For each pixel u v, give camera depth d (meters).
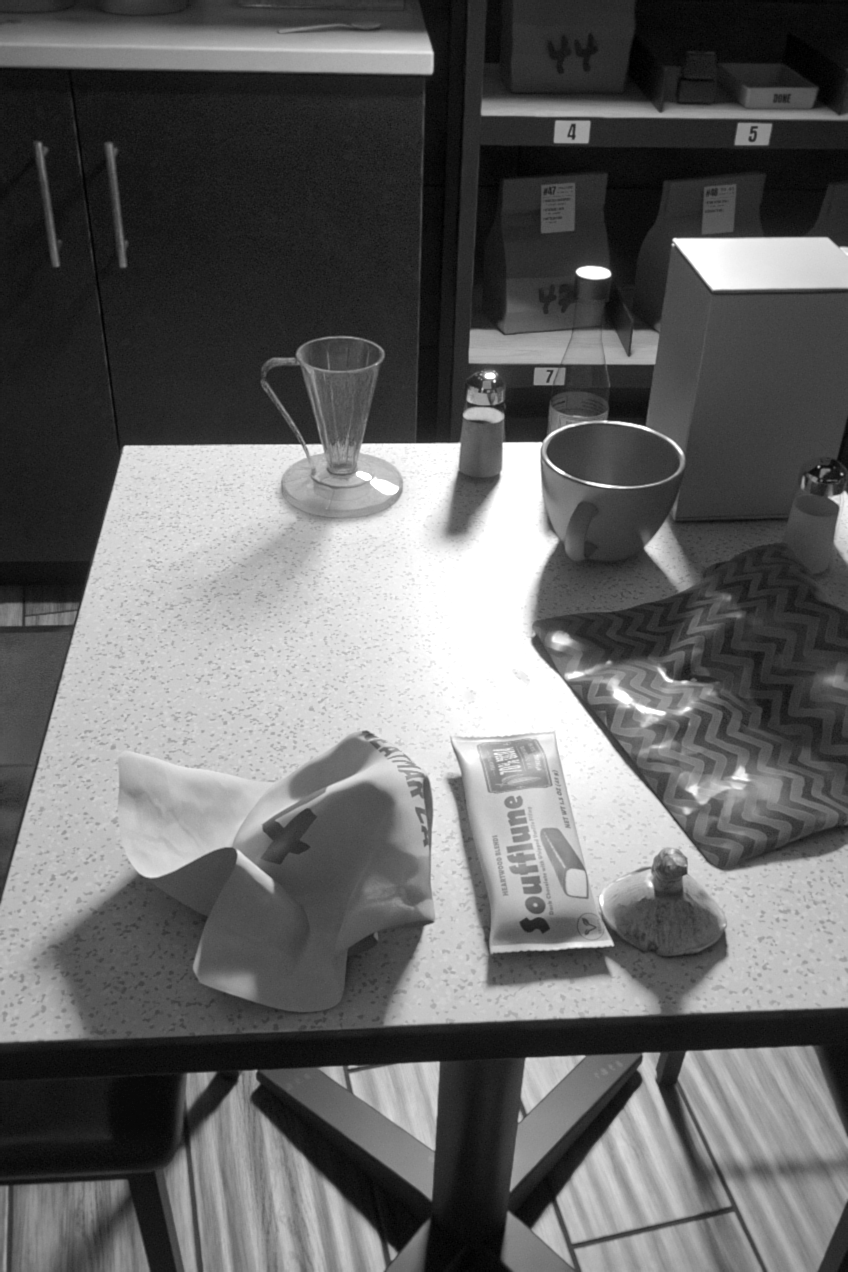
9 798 1.095
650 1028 0.599
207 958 0.581
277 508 0.977
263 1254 1.257
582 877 0.648
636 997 0.607
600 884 0.666
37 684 1.980
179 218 1.783
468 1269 1.251
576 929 0.628
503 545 0.941
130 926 0.634
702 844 0.688
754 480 0.955
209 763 0.735
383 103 1.707
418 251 1.829
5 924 0.633
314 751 0.746
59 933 0.629
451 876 0.667
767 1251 1.274
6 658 2.033
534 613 0.869
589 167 2.222
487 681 0.806
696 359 0.901
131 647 0.825
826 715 0.755
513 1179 1.263
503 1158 1.140
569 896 0.637
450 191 2.178
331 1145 1.355
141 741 0.749
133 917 0.639
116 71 1.667
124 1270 1.241
